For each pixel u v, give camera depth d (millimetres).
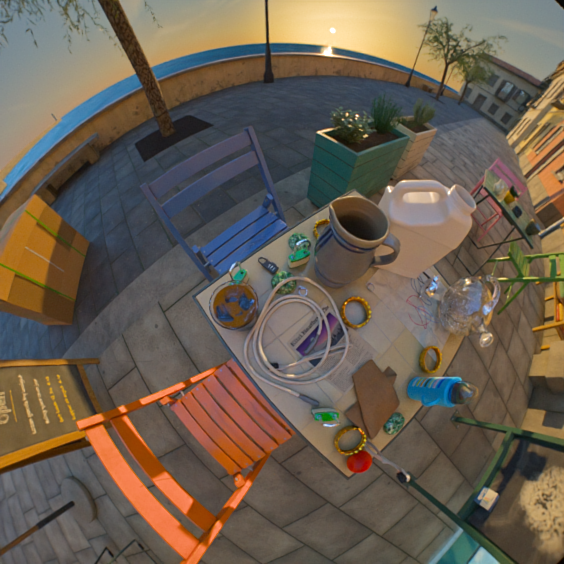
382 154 967
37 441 258
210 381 606
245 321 345
